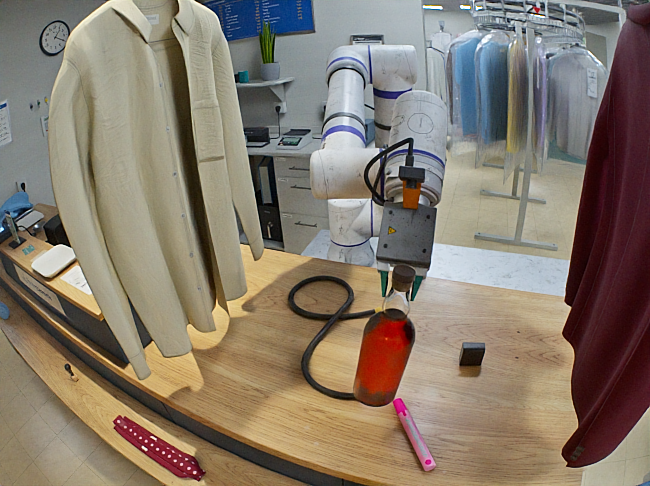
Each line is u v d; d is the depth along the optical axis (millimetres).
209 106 768
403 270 534
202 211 892
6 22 1442
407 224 570
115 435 886
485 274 1442
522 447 583
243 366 890
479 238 3089
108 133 541
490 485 525
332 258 1565
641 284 360
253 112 3059
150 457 822
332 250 1569
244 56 2839
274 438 698
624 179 459
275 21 2581
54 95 439
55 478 1189
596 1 3230
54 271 930
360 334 967
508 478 527
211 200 860
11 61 1653
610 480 943
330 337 966
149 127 625
